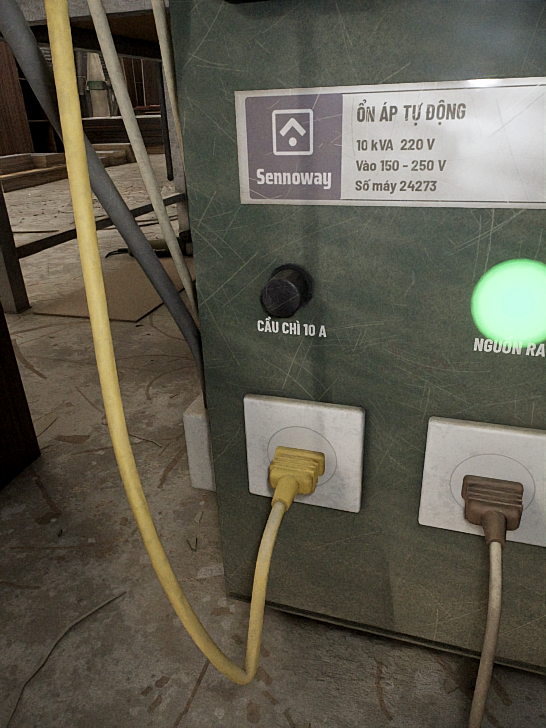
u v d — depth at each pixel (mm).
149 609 553
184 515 679
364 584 420
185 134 315
